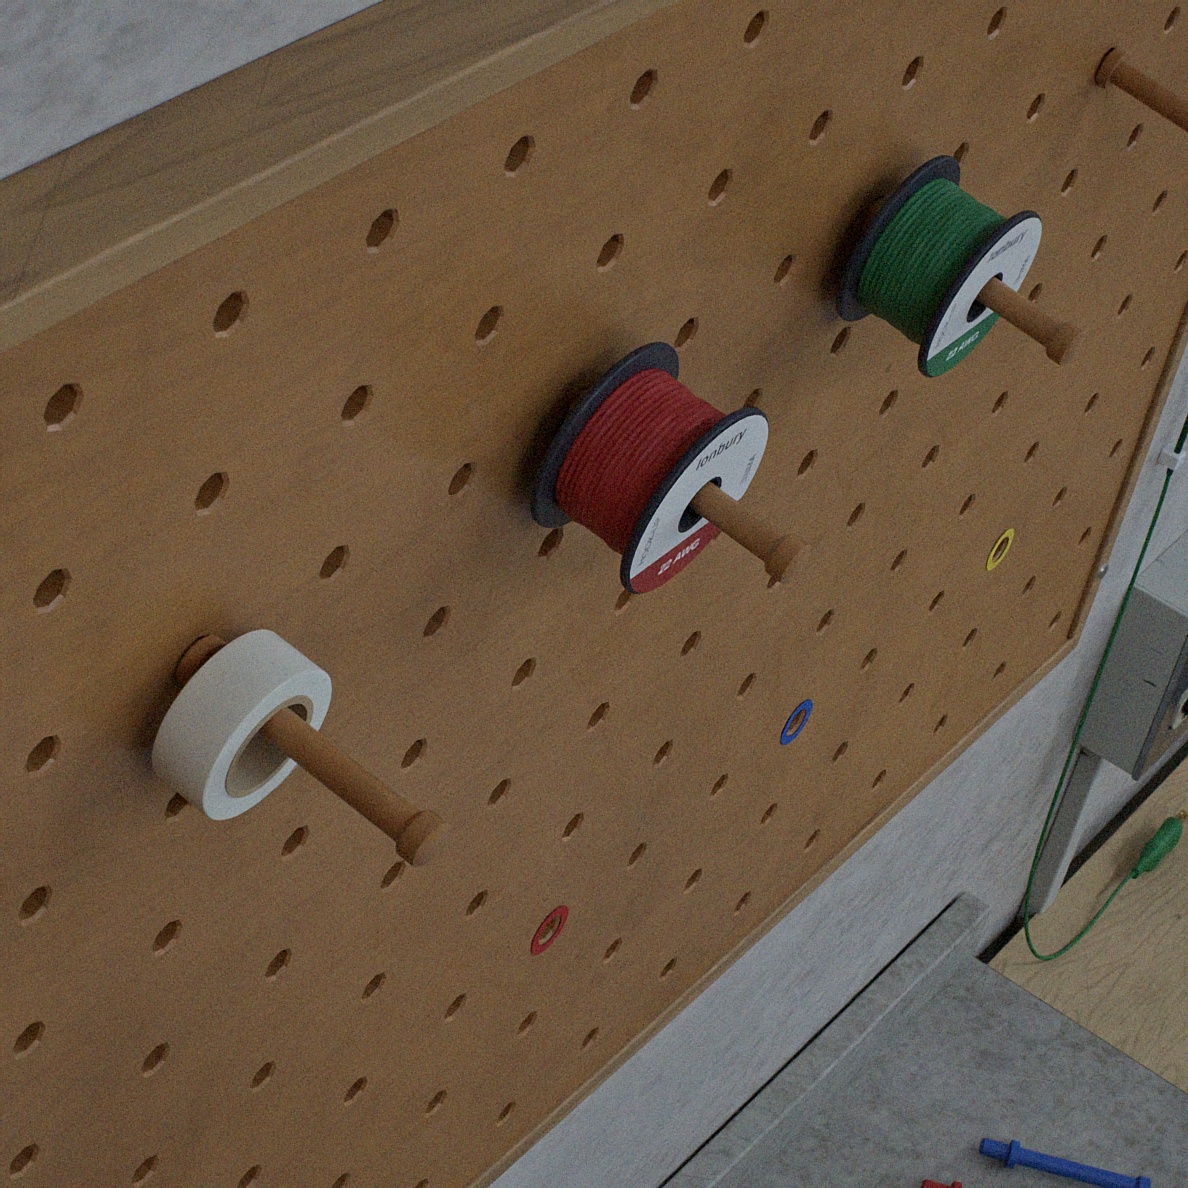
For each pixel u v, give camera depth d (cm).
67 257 56.2
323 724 75.8
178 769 67.0
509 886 92.7
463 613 79.2
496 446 75.5
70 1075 74.4
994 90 91.0
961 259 85.1
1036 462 115.5
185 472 63.7
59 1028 72.5
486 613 80.4
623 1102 126.0
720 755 102.7
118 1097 77.4
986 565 117.3
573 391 77.5
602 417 75.9
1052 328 85.8
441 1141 100.2
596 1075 109.6
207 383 62.5
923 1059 151.7
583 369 77.3
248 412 64.6
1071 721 156.7
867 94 83.1
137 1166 80.7
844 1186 144.4
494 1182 117.3
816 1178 144.5
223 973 78.7
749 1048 138.1
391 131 62.7
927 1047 152.4
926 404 101.1
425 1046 94.1
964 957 156.2
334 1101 90.2
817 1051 145.6
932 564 111.3
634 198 74.5
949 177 87.9
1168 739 158.0
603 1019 107.6
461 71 63.9
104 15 57.9
